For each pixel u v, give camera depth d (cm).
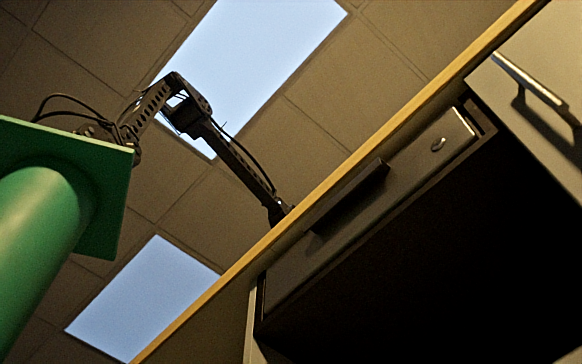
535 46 62.4
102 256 70.3
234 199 318.5
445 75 73.3
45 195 56.6
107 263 342.7
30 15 264.1
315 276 73.4
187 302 358.5
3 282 46.1
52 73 278.8
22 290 47.8
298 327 76.4
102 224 67.7
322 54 274.1
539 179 64.1
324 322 75.9
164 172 309.0
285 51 272.1
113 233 68.4
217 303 92.2
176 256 338.7
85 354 384.3
